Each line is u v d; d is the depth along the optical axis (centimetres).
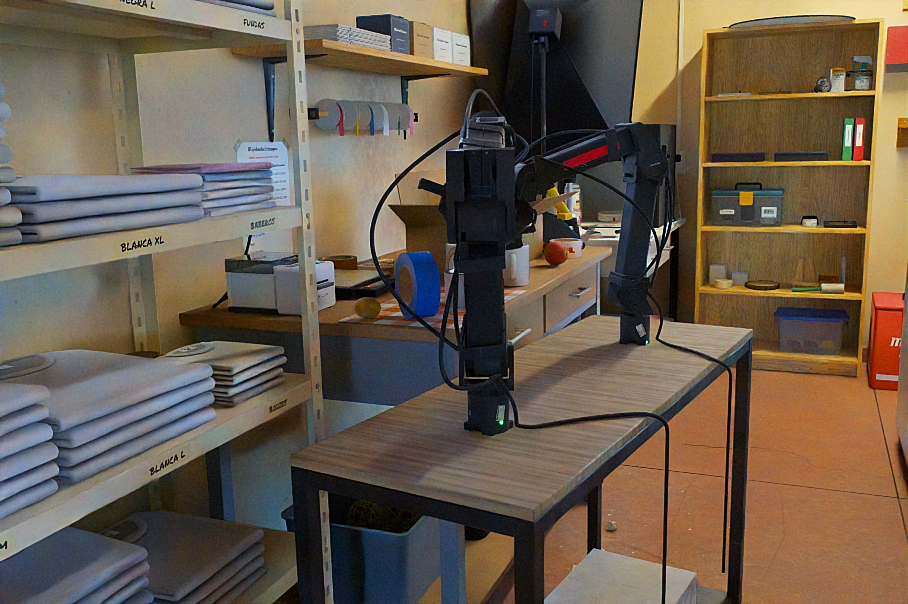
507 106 315.5
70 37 151.5
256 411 141.1
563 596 182.2
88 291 161.5
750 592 230.4
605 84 307.9
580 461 114.7
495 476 110.3
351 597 188.6
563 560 250.2
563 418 132.4
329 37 194.4
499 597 230.8
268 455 219.0
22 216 102.2
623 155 176.8
